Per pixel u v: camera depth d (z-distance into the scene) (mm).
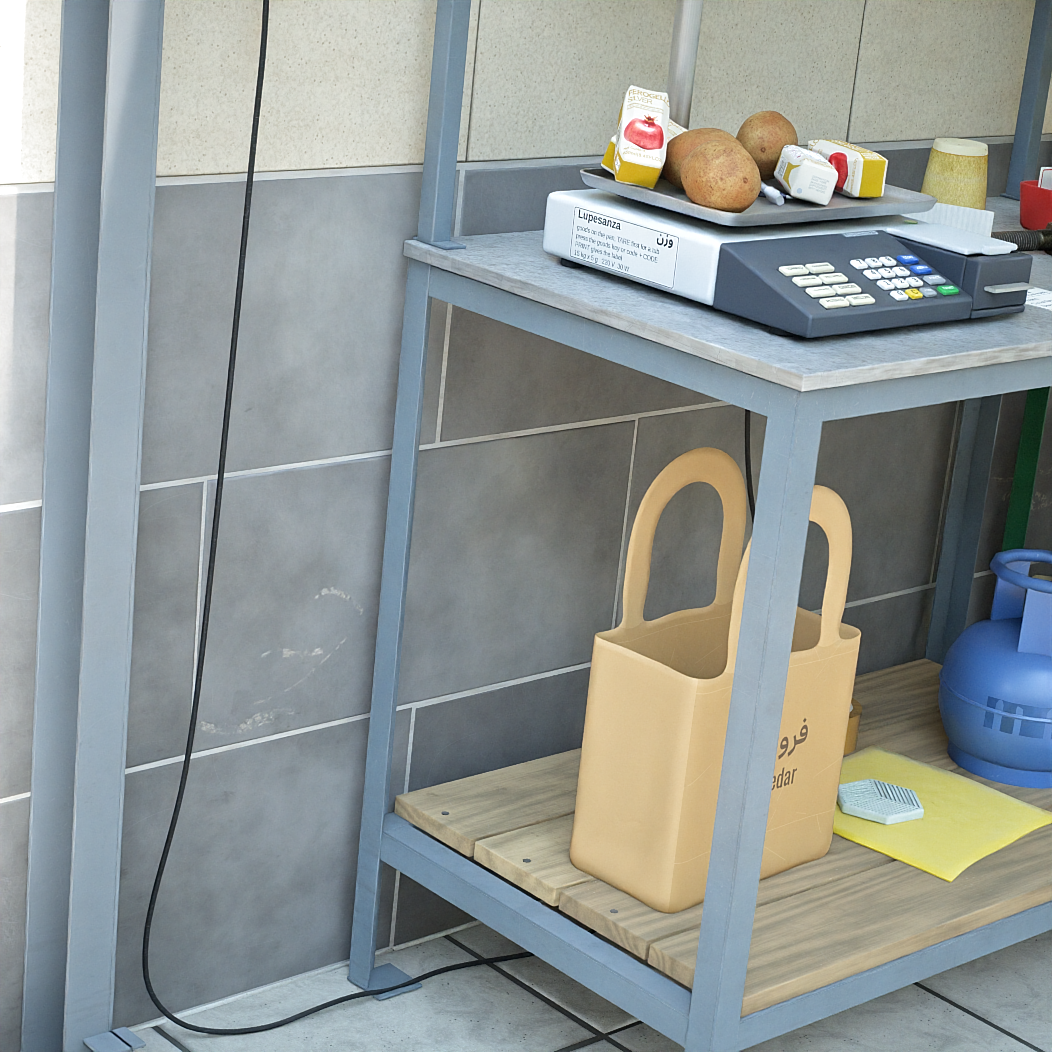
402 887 2875
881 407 2267
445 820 2721
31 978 2541
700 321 2324
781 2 2863
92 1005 2501
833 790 2696
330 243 2529
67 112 2272
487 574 2817
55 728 2468
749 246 2339
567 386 2815
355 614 2700
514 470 2797
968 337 2371
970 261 2404
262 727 2659
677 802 2515
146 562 2491
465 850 2689
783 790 2633
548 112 2673
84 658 2368
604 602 2962
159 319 2416
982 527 3433
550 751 2977
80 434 2385
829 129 2982
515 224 2690
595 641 2564
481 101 2606
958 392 2338
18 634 2414
